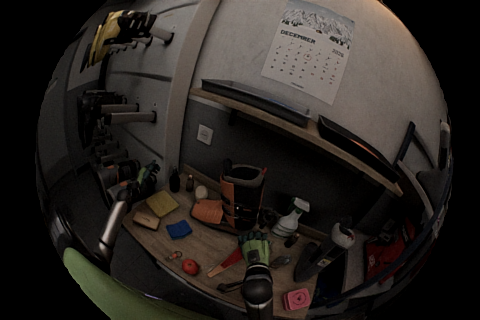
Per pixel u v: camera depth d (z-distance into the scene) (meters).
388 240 0.333
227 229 0.624
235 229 0.614
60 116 0.606
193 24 0.437
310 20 0.374
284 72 0.526
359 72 0.396
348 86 0.444
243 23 0.482
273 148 0.670
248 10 0.440
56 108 0.439
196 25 0.455
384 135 0.437
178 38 0.467
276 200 0.767
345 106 0.482
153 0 0.484
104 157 0.741
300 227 0.735
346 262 0.438
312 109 0.544
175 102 0.650
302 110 0.545
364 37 0.299
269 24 0.450
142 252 0.976
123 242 0.946
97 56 0.202
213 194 0.841
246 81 0.599
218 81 0.512
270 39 0.484
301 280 0.467
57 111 0.491
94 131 0.924
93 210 0.982
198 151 0.840
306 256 0.544
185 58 0.544
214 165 0.833
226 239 0.628
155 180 0.875
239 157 0.753
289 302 0.358
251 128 0.674
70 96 0.626
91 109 0.475
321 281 0.637
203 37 0.545
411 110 0.309
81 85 0.753
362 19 0.240
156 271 0.884
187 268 0.411
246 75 0.588
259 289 0.237
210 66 0.626
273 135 0.648
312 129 0.411
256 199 0.522
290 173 0.683
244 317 0.718
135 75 0.639
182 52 0.506
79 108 0.389
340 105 0.490
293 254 0.627
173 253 0.485
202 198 0.736
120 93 0.762
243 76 0.595
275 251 0.628
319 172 0.626
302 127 0.387
